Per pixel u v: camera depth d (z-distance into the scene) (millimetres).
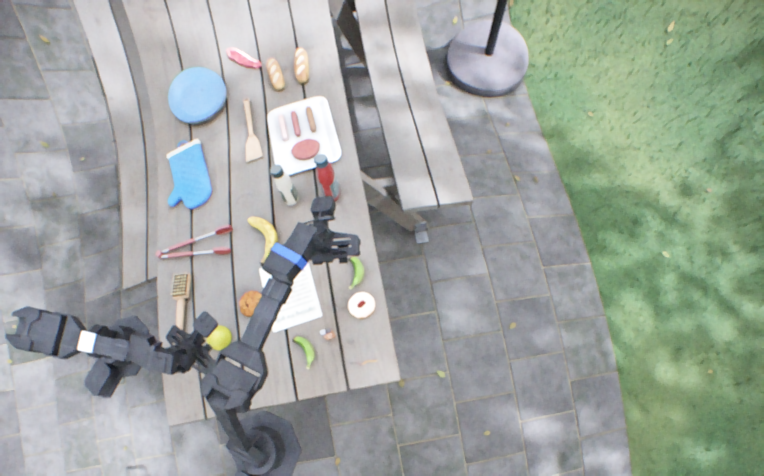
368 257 1025
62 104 1869
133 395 1801
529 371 1743
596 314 1739
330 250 749
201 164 1030
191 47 1068
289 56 1057
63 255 1843
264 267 639
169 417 1031
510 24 1798
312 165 1024
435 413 1751
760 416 1694
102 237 1838
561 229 1757
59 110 1868
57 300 1837
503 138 1779
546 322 1746
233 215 1042
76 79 1870
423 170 1332
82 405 1811
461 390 1750
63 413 1814
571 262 1751
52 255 1846
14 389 1836
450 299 1762
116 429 1800
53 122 1867
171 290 990
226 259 1038
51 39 1879
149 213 1367
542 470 1729
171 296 1041
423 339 1762
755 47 1744
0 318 1846
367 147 1798
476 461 1740
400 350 1764
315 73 1052
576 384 1733
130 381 1804
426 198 1328
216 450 1778
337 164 1037
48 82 1873
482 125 1785
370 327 1019
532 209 1762
